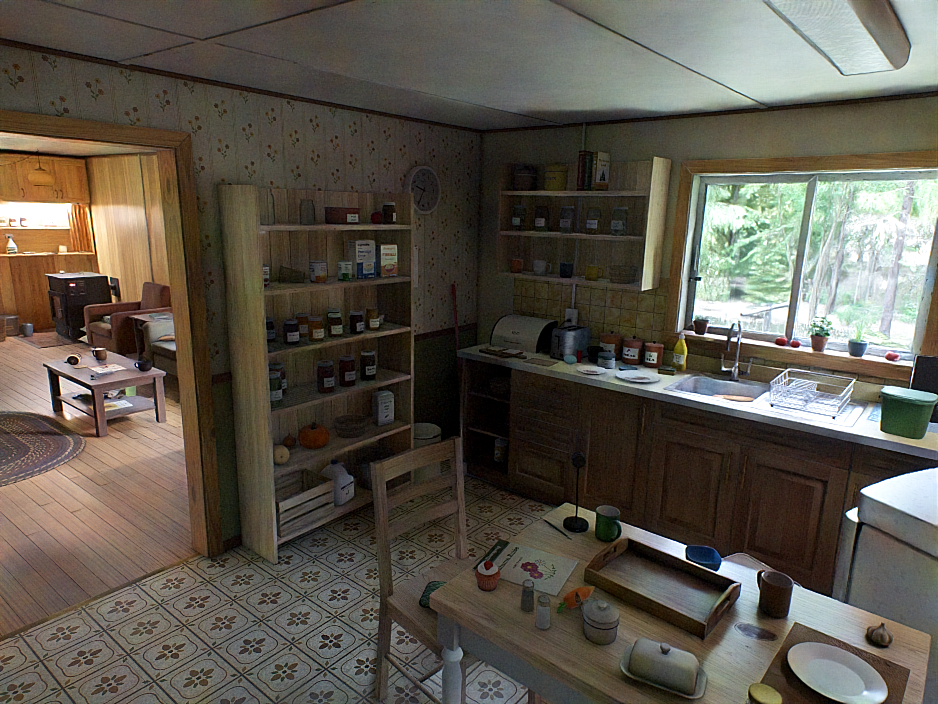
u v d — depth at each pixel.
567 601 1.708
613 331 3.900
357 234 3.668
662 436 3.297
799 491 2.916
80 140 2.522
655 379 3.433
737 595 1.779
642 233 3.773
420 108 3.494
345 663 2.545
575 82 2.692
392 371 3.858
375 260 3.810
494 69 2.474
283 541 3.245
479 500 3.965
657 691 1.440
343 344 3.720
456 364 4.616
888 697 1.451
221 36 2.089
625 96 2.998
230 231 2.969
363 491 3.787
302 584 3.059
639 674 1.468
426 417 4.447
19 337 8.211
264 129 3.122
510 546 2.016
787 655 1.539
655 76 2.549
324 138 3.402
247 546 3.371
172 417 5.367
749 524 3.094
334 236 3.540
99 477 4.194
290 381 3.467
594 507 3.641
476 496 4.019
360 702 2.352
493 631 1.626
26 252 8.363
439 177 4.151
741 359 3.543
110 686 2.420
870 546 1.953
